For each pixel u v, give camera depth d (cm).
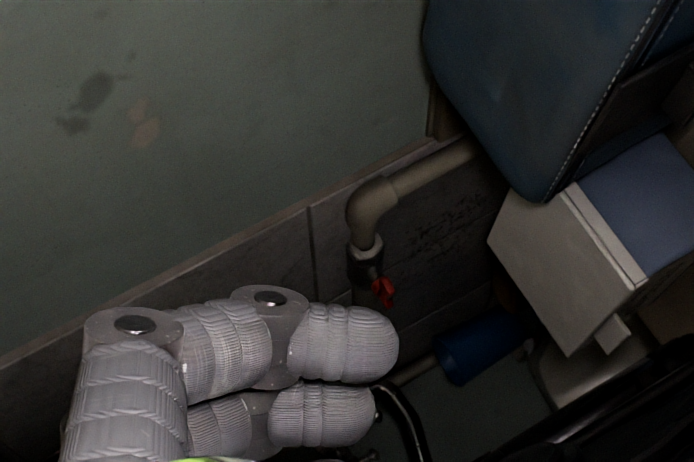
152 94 55.1
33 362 71.3
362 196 75.9
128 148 58.0
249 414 17.0
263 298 16.4
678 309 64.5
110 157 57.8
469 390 126.3
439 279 106.1
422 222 90.2
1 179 54.0
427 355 126.4
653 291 60.1
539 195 48.0
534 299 64.9
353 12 59.2
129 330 14.3
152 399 12.5
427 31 50.2
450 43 48.3
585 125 40.9
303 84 62.6
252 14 54.2
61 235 61.6
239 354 15.4
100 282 69.0
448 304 115.9
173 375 13.6
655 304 67.0
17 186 55.3
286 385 16.5
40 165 54.9
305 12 56.7
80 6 46.8
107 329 14.3
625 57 35.9
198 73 55.9
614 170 54.9
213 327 15.2
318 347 16.2
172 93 56.1
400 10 61.8
